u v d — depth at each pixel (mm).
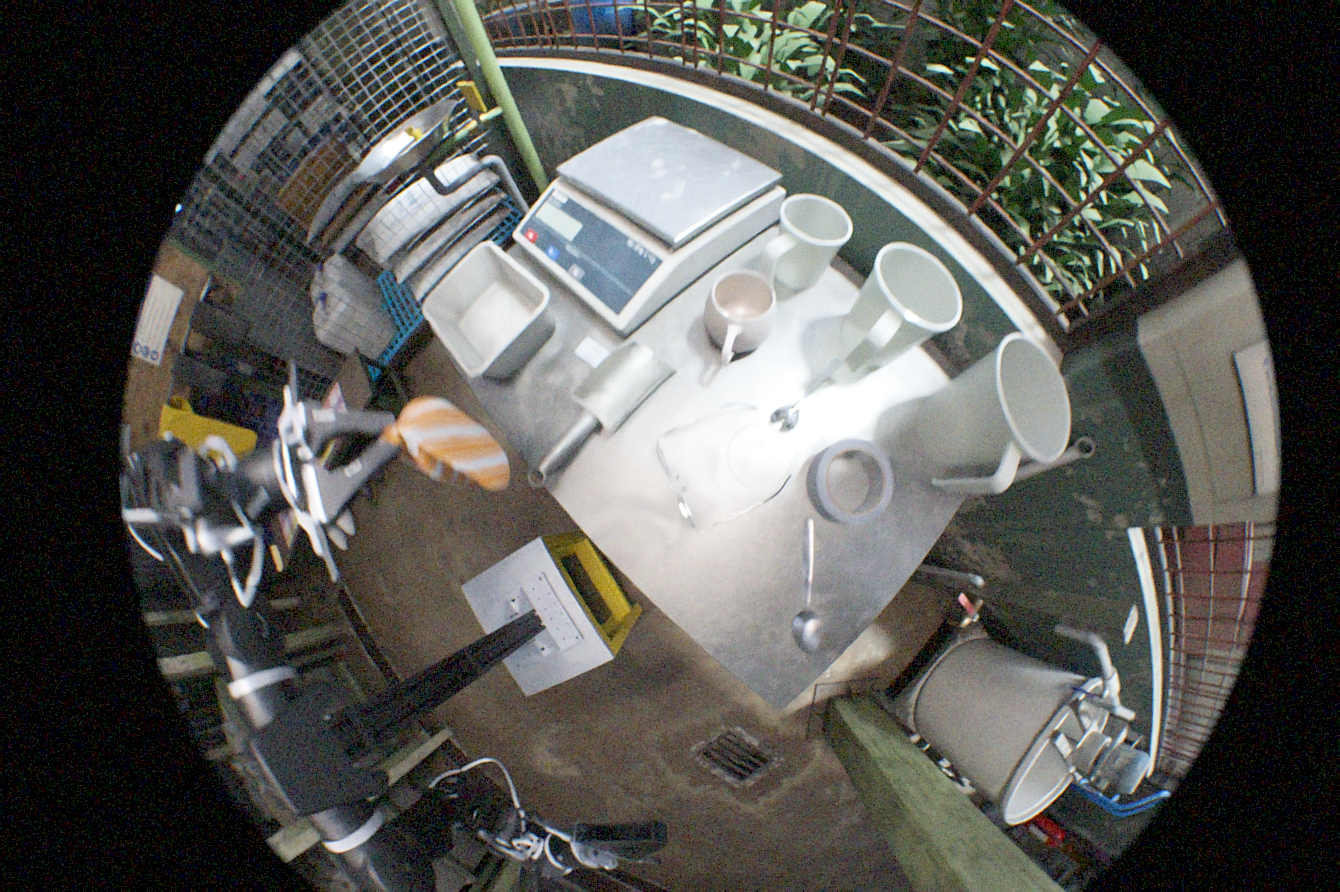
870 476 448
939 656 992
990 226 1028
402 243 923
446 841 173
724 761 1136
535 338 451
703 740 1153
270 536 975
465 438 262
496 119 750
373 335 1111
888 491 408
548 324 452
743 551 444
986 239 323
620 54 403
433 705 330
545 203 451
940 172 1120
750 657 423
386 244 830
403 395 1213
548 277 504
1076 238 705
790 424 460
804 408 470
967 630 998
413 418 217
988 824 298
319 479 151
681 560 442
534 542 814
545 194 450
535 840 208
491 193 1113
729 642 426
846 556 441
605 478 457
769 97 367
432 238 997
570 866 178
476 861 713
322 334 851
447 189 602
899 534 444
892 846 428
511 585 797
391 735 229
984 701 664
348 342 962
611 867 184
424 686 340
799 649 423
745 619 431
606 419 466
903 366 479
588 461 461
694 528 448
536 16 1263
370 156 383
